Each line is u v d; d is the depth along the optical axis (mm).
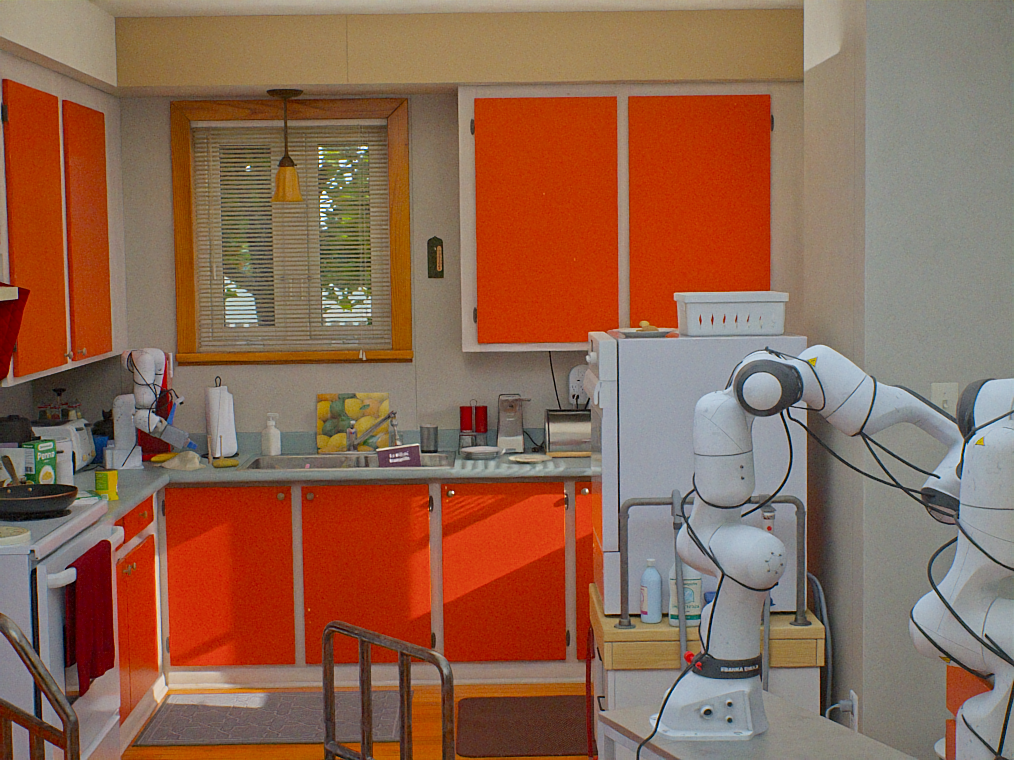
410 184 6395
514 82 5978
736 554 2831
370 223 6546
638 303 6112
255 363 6435
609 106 6050
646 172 6072
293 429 6470
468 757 5135
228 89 6092
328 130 6484
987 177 4027
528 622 5979
